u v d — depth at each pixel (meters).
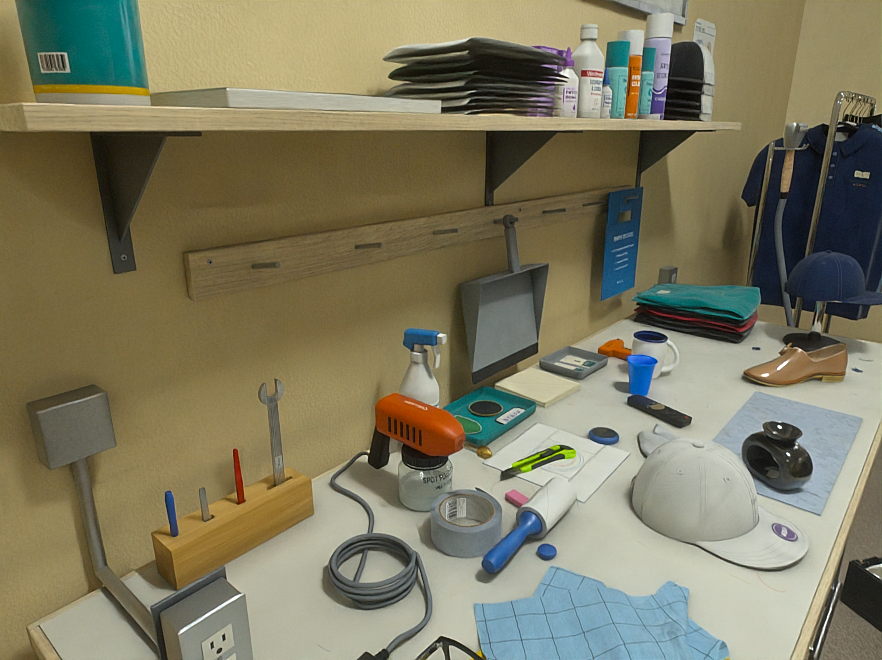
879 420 1.309
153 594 0.817
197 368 0.907
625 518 0.978
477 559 0.884
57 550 0.806
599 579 0.846
